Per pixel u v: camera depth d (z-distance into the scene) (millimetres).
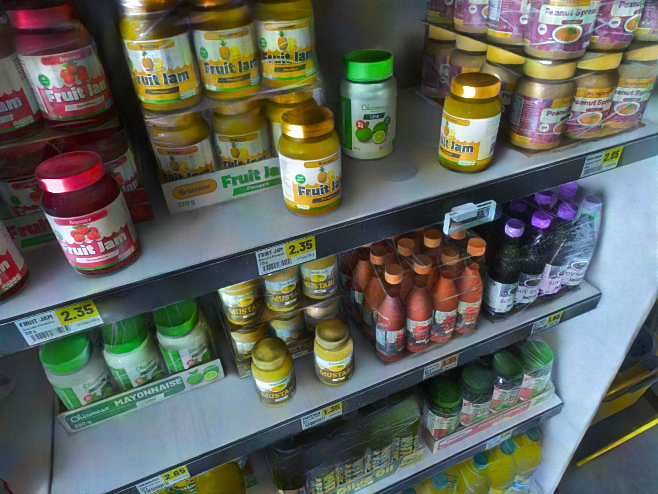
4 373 800
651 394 1668
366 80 599
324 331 727
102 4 640
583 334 1012
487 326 857
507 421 1073
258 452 1041
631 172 805
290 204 554
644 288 844
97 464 680
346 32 798
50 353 669
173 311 726
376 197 587
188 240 531
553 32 562
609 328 943
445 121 603
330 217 556
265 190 611
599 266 923
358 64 589
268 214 567
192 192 570
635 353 1570
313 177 520
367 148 649
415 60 881
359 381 774
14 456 696
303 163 509
